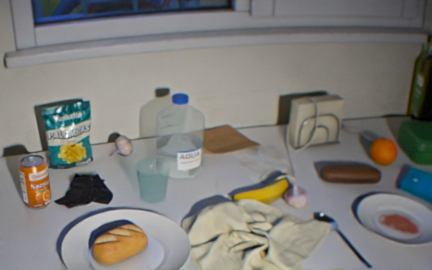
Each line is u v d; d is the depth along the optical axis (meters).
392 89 1.634
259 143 1.542
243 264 1.153
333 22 1.495
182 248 1.203
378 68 1.587
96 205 1.387
